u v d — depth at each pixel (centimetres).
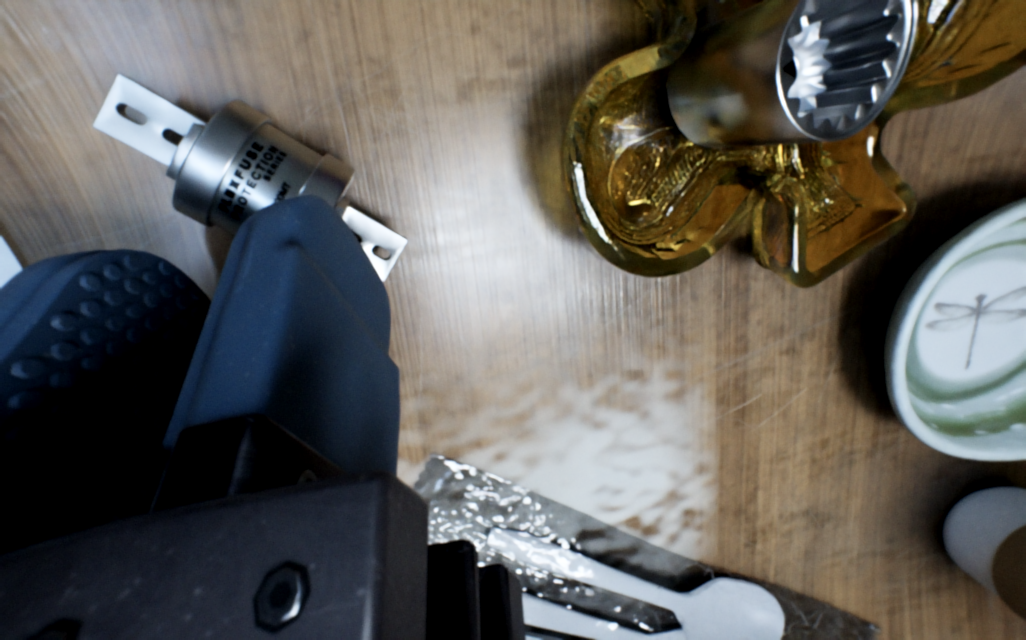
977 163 19.2
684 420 19.2
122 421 9.0
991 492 23.4
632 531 20.0
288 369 6.8
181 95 12.8
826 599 23.7
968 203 19.6
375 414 9.0
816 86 13.4
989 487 23.9
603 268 16.8
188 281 11.2
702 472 20.0
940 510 23.8
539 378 17.2
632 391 18.3
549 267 16.3
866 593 24.2
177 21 12.4
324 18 13.0
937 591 25.0
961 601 25.3
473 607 6.0
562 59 14.7
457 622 5.9
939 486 23.4
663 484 19.6
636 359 18.0
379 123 14.0
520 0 14.0
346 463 7.7
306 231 8.5
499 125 14.8
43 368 8.1
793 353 19.6
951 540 23.5
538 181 15.5
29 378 8.0
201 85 12.8
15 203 12.7
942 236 19.8
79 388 8.5
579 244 16.3
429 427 16.7
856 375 20.7
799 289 18.9
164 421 9.8
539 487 18.3
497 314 16.3
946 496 23.6
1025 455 20.1
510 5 14.0
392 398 9.9
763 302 18.6
